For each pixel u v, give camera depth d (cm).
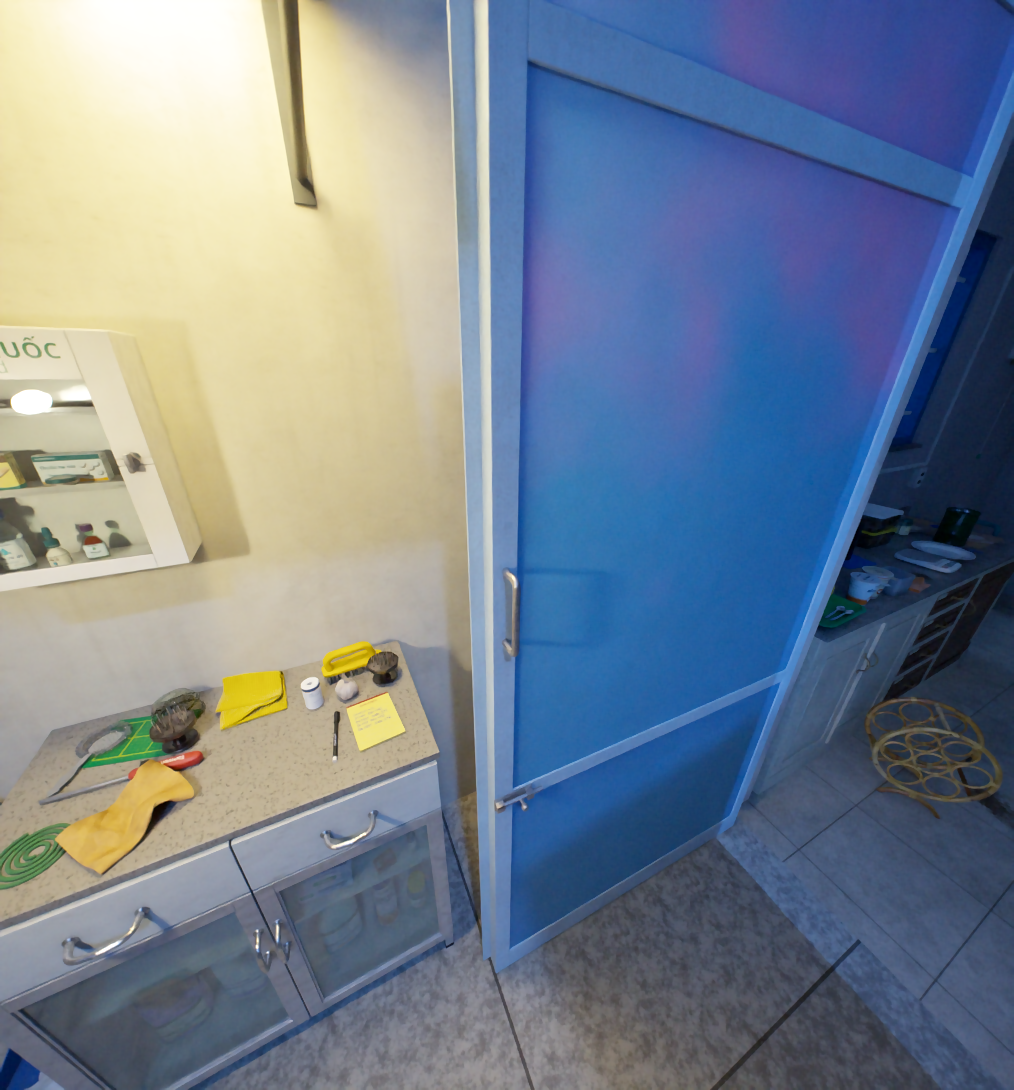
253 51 68.9
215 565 96.3
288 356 87.1
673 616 88.7
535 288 49.8
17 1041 70.0
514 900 108.1
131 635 94.2
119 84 64.2
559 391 56.5
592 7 41.5
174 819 75.6
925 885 142.4
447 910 114.4
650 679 94.5
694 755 120.5
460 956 124.3
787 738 161.3
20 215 64.8
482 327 51.0
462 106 43.0
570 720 87.5
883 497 235.2
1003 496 304.1
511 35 39.4
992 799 171.3
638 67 45.0
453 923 131.7
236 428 87.9
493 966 122.3
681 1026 111.3
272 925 86.0
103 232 69.2
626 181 49.5
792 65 52.6
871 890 140.9
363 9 72.6
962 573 180.9
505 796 87.1
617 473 66.6
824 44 53.4
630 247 52.9
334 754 87.5
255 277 79.9
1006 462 299.9
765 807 167.6
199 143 70.1
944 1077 103.5
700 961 123.6
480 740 83.0
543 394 55.7
